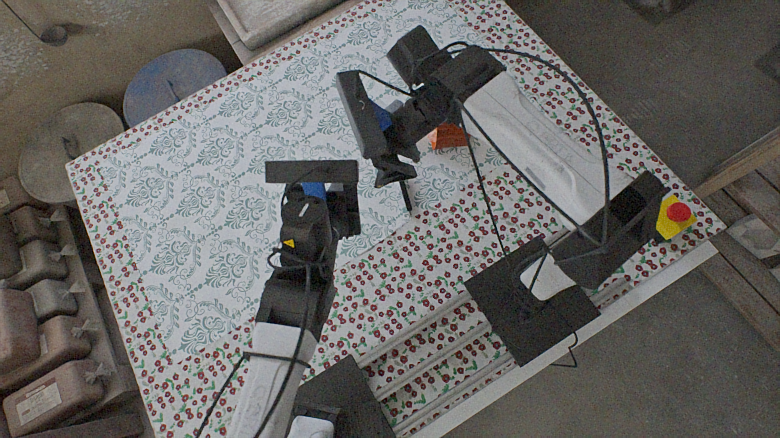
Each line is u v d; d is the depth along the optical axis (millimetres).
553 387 1592
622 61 2036
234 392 834
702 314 1621
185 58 1742
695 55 2004
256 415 396
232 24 1334
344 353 836
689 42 2031
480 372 778
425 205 922
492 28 1065
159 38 1767
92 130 1668
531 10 2199
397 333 819
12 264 1642
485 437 1561
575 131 943
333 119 1021
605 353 1612
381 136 489
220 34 1907
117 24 1628
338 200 571
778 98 1885
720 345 1578
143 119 1658
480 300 816
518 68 1016
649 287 818
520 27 1056
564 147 406
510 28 1059
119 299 927
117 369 1661
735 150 1825
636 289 819
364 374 818
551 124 417
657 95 1955
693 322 1615
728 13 2062
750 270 1544
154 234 969
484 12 1085
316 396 790
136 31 1690
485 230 889
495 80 439
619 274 829
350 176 518
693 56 2003
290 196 576
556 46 2107
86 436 1432
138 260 951
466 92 437
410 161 962
